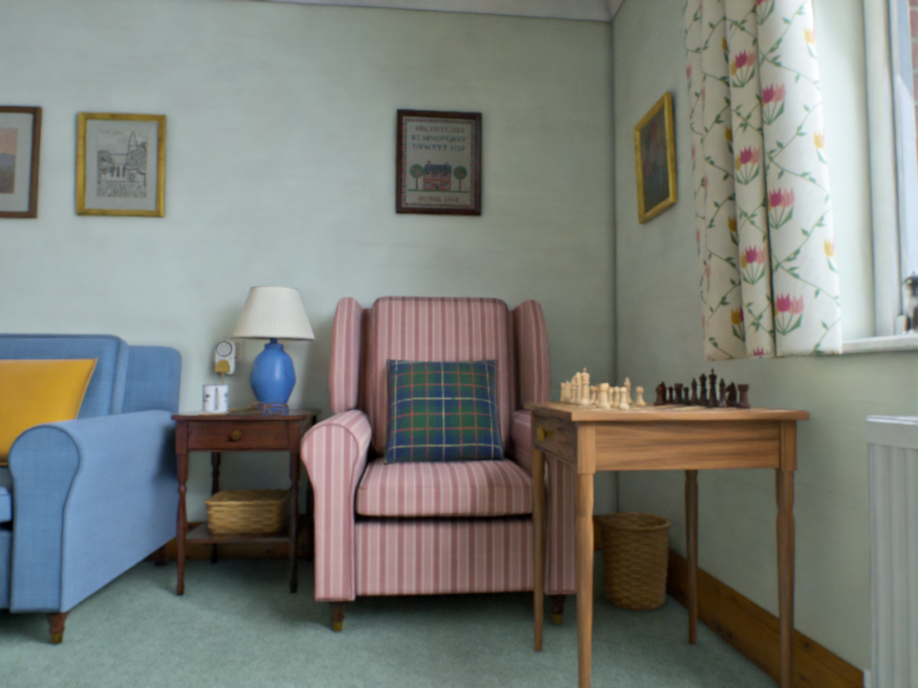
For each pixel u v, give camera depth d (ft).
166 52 8.371
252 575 7.416
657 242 7.348
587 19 8.959
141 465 6.623
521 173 8.774
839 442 4.214
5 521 5.617
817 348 3.790
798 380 4.670
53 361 6.782
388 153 8.603
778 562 4.180
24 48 8.188
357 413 7.361
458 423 6.734
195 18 8.431
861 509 3.997
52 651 5.267
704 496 6.134
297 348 8.354
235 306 8.301
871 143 4.453
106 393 7.122
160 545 7.329
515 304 8.675
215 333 8.259
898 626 3.186
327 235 8.466
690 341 6.474
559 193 8.815
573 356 8.721
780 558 4.164
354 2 8.614
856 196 4.454
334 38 8.606
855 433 4.062
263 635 5.673
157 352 7.796
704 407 4.518
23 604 5.167
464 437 6.684
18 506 5.201
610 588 6.529
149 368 7.734
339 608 5.726
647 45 7.673
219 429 6.800
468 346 7.578
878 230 4.386
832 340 3.782
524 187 8.769
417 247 8.579
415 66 8.699
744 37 4.242
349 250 8.486
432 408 6.794
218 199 8.346
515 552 5.792
